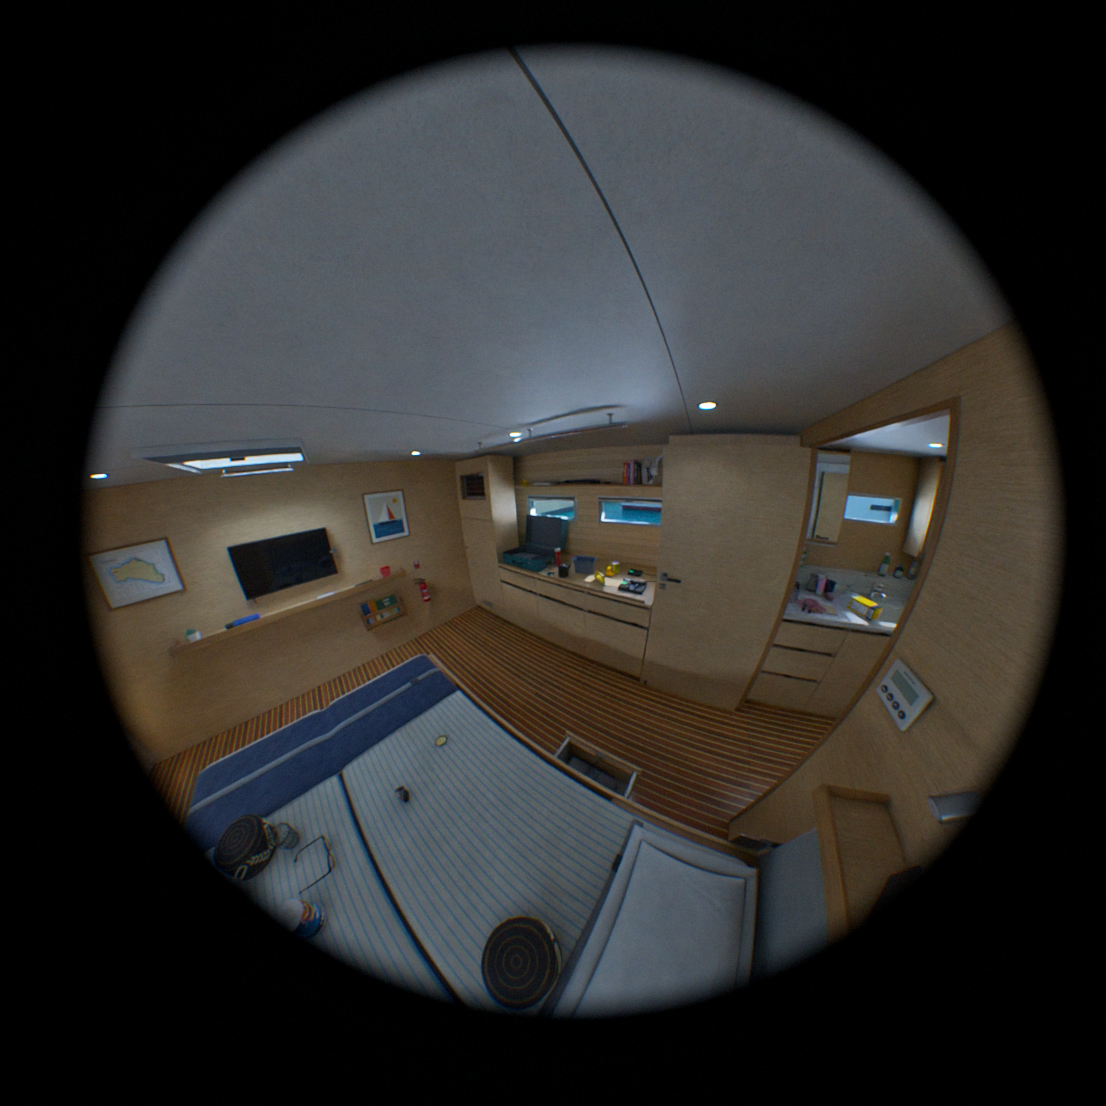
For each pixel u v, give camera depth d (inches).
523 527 108.00
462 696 38.59
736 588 43.41
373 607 67.06
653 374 21.36
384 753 23.55
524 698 59.14
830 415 23.12
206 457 15.14
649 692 59.50
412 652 74.10
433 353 14.82
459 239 5.72
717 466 40.91
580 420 42.27
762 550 39.02
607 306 11.31
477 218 4.90
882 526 39.51
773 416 29.51
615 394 28.11
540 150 2.65
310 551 48.14
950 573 6.32
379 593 70.15
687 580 49.58
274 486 39.17
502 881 10.96
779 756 31.93
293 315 6.13
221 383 7.24
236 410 11.18
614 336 14.81
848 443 35.40
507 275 8.38
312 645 48.68
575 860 13.62
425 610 87.34
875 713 9.54
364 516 64.14
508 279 8.68
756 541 39.44
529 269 8.13
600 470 83.30
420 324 10.96
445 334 12.71
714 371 18.86
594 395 28.63
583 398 29.82
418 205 3.73
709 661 49.72
